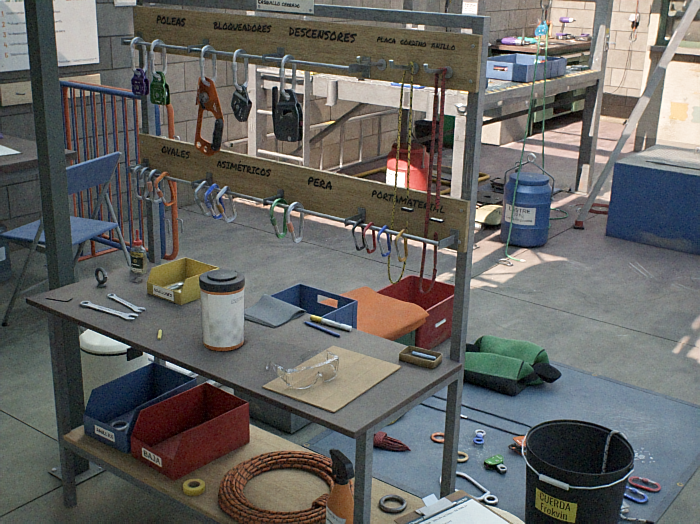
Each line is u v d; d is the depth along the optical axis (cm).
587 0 665.6
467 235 220.1
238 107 245.3
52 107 269.0
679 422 357.1
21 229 423.8
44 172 275.0
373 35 221.2
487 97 540.0
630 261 547.2
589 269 531.0
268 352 234.0
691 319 461.0
